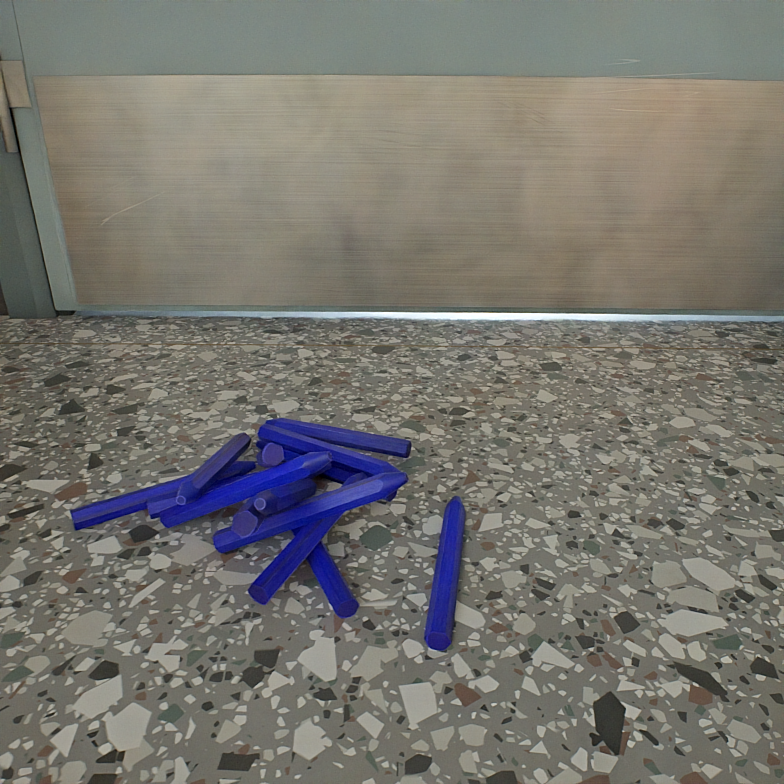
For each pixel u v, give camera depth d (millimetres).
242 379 591
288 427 484
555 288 734
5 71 639
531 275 727
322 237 711
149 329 723
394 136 665
